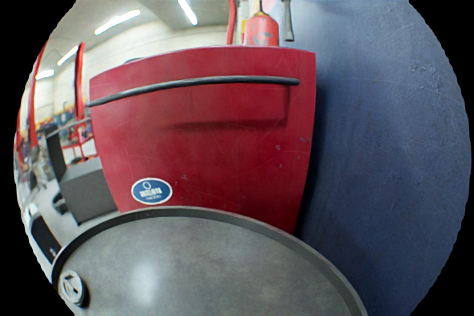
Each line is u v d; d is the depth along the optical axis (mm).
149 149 306
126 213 248
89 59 4878
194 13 3912
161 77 254
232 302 140
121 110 268
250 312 127
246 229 260
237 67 259
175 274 171
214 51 244
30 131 1360
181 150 312
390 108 150
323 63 309
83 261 133
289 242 217
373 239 177
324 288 144
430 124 84
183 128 296
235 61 254
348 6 153
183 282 161
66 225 817
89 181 938
